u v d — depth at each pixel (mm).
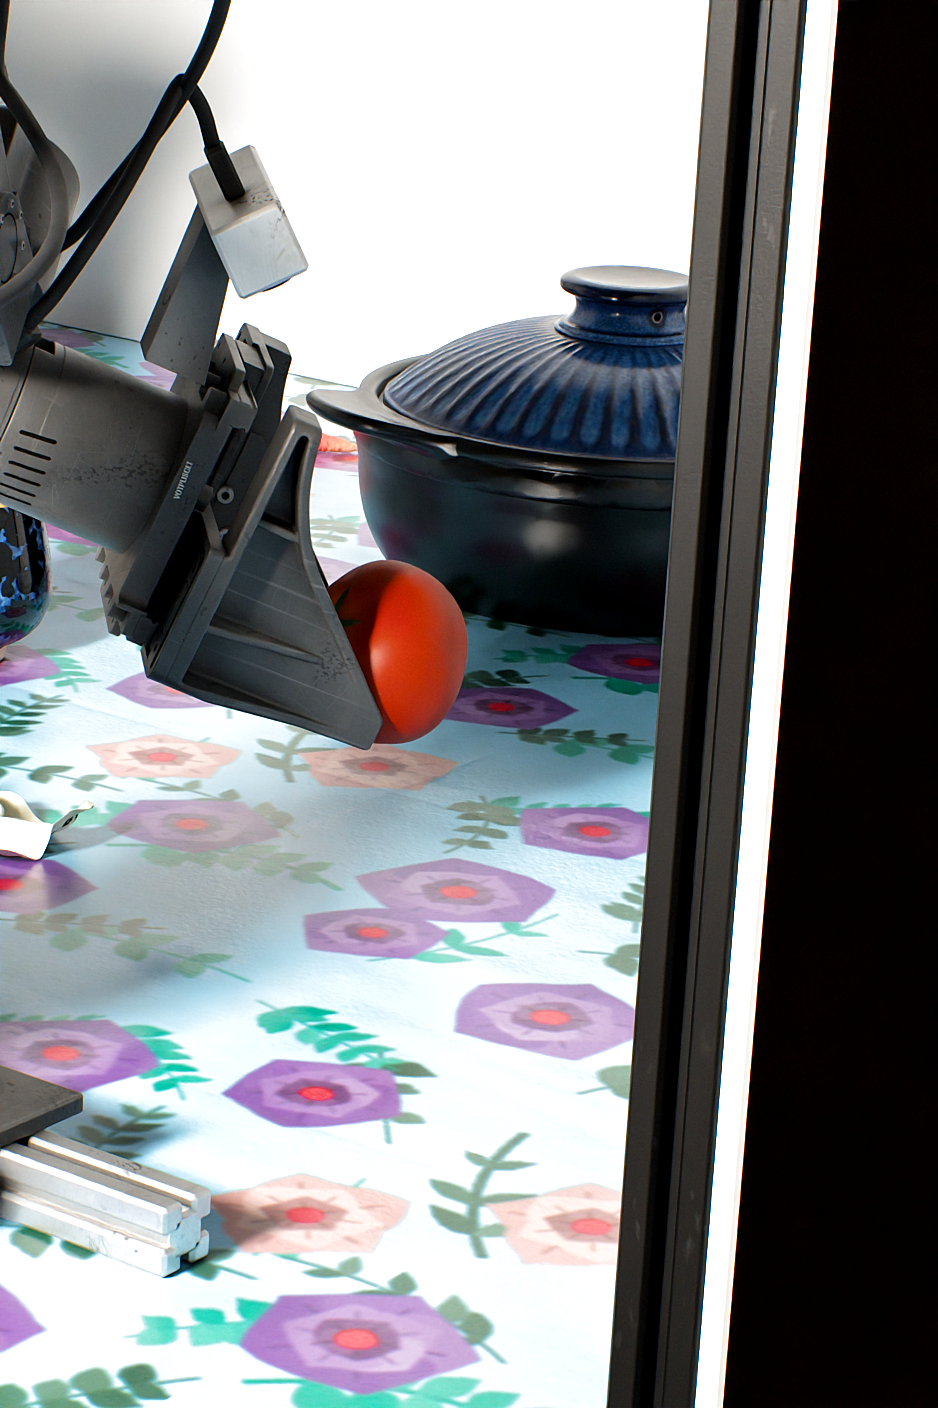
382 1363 1021
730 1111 746
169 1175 1076
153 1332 1031
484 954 1311
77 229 1336
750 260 707
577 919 1348
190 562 1338
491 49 2027
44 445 1316
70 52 2188
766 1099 750
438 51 2046
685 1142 754
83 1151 1088
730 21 698
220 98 2135
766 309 706
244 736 1523
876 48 700
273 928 1323
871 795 759
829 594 729
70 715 1537
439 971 1293
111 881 1359
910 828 776
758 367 709
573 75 2002
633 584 1662
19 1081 1117
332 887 1365
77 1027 1230
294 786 1468
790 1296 776
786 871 738
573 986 1287
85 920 1321
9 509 1564
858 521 732
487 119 2037
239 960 1293
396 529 1710
